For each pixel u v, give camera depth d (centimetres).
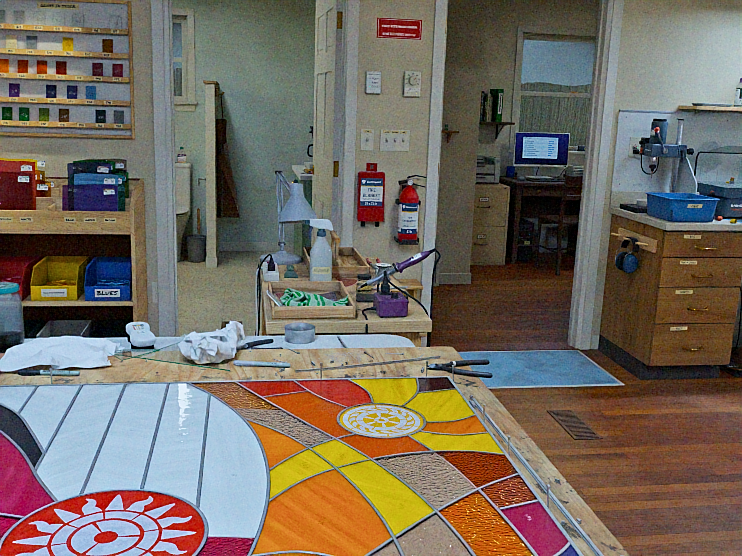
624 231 436.1
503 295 601.6
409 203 425.9
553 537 120.2
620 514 281.2
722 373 438.2
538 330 510.2
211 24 692.3
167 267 423.6
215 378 184.2
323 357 202.0
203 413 162.6
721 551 259.7
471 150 613.3
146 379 182.0
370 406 169.4
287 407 167.3
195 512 123.8
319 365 195.8
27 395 168.9
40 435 149.5
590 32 744.4
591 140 451.0
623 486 302.3
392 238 440.7
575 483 303.3
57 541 114.5
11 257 402.9
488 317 537.4
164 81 402.6
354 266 293.0
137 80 401.7
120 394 170.7
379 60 418.1
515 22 732.8
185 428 154.9
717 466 322.3
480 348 466.7
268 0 695.2
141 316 400.1
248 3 693.1
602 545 119.3
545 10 734.7
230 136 715.9
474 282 642.4
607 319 460.4
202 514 122.9
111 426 154.7
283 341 220.5
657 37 438.7
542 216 703.4
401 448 149.4
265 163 726.0
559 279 664.8
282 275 293.8
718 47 445.4
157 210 416.1
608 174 452.0
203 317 513.2
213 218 654.6
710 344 415.9
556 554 115.3
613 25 431.9
